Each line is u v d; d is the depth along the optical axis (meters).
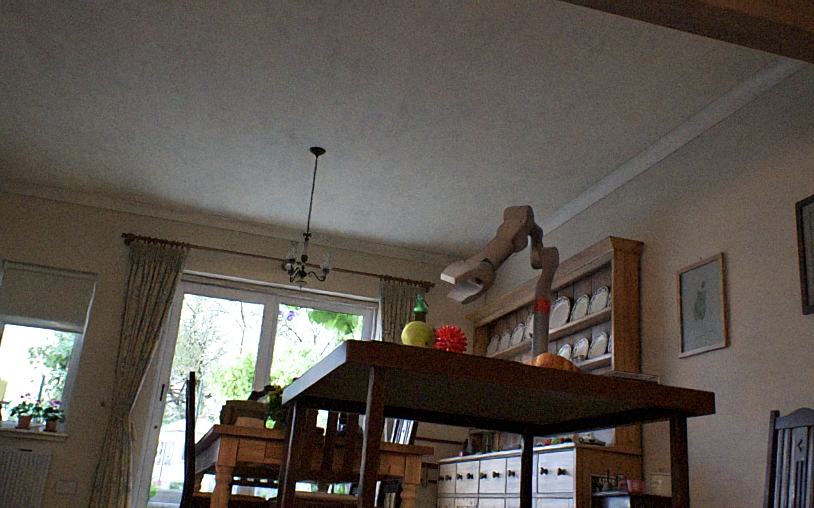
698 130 5.345
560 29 4.511
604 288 6.072
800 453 3.946
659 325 5.410
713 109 5.173
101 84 5.563
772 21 3.352
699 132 5.335
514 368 1.649
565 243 6.930
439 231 7.753
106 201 7.658
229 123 5.943
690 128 5.402
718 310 4.844
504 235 2.197
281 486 3.807
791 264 4.356
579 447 5.237
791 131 4.529
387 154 6.207
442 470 7.541
